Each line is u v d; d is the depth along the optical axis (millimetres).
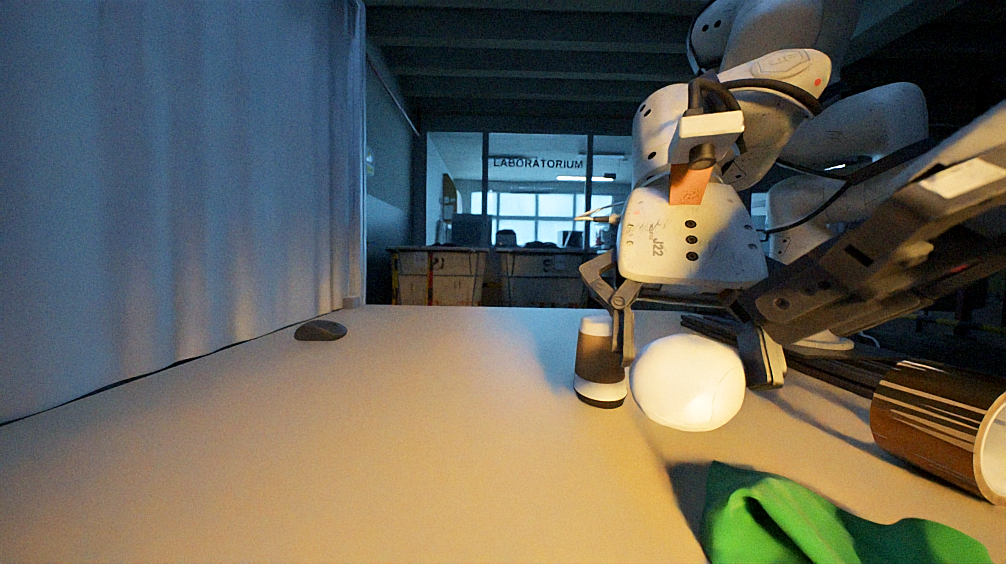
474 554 166
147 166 391
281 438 265
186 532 175
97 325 349
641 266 216
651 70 3220
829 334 464
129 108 374
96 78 345
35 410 297
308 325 552
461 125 4271
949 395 213
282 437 266
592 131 4304
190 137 446
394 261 2265
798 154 469
